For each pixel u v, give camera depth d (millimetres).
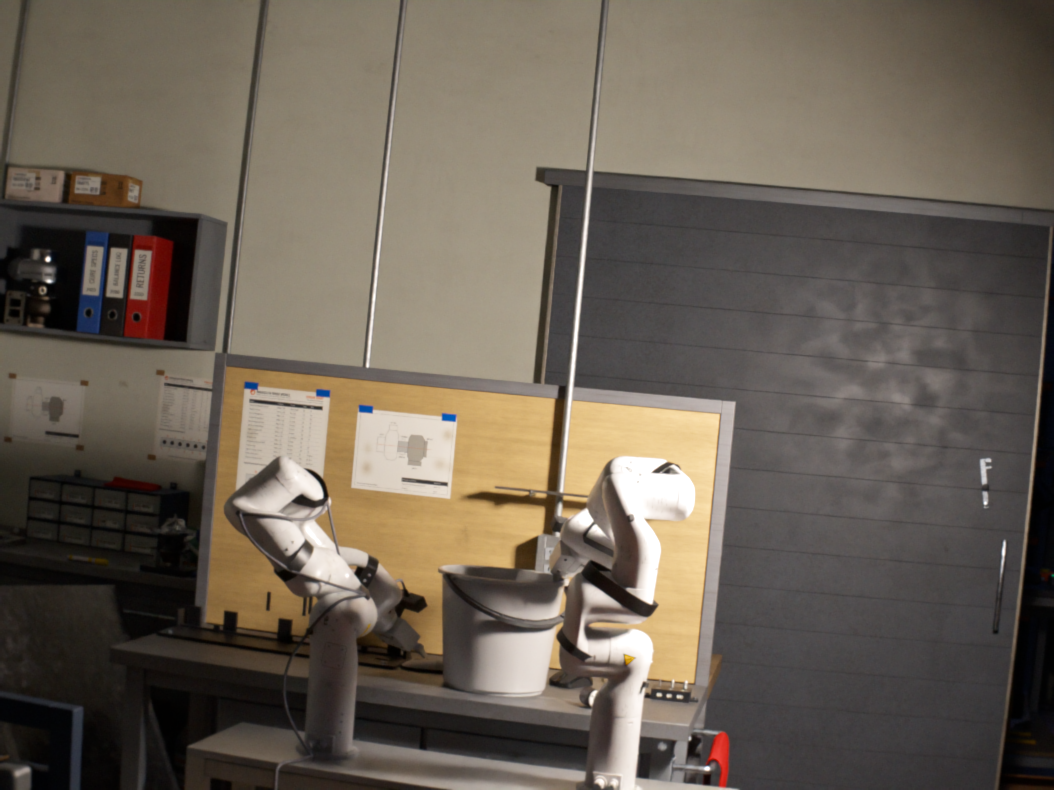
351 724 3418
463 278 5736
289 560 3429
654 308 5584
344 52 5833
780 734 5455
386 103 5803
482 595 3679
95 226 5907
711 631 4090
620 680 3308
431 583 4189
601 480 3446
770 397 5521
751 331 5540
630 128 5692
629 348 5587
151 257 5564
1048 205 5503
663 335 5576
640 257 5599
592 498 3503
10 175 5756
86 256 5595
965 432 5434
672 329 5573
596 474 4152
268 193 5839
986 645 5386
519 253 5716
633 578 3280
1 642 4508
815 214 5534
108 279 5580
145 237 5571
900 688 5414
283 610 4233
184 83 5903
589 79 5719
